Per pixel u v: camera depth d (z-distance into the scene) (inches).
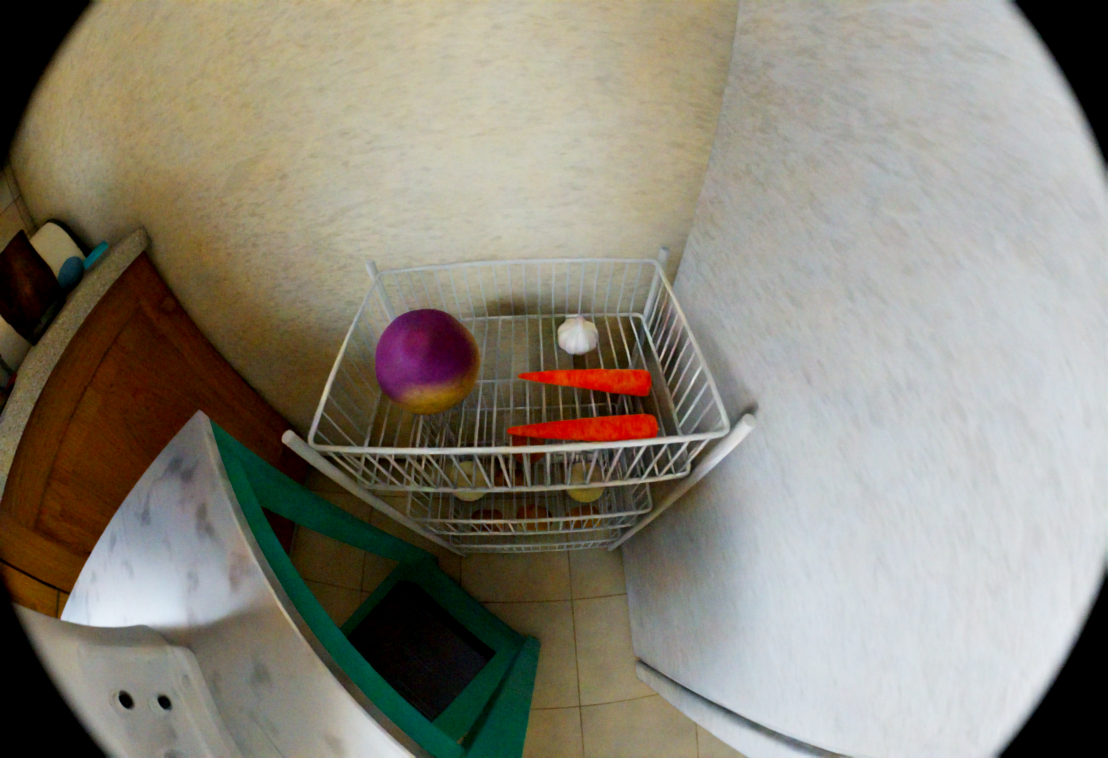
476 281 18.89
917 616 2.97
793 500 8.28
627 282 19.60
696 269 14.72
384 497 35.34
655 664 18.41
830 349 7.00
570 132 12.52
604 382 15.24
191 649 3.13
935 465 3.63
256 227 13.59
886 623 3.73
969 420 2.91
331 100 9.68
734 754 15.99
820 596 6.24
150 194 9.04
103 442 8.11
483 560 31.56
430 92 10.46
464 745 5.09
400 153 12.45
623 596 29.21
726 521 12.25
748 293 10.76
